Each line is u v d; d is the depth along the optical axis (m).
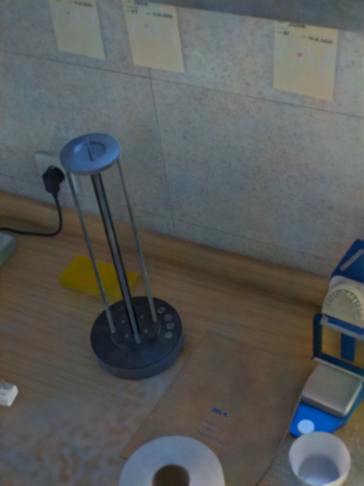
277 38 1.103
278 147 1.240
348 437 1.219
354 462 1.188
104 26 1.237
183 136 1.317
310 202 1.286
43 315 1.467
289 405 1.239
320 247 1.345
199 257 1.478
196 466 0.951
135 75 1.275
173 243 1.485
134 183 1.453
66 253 1.581
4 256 1.567
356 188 1.223
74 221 1.581
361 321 1.193
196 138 1.307
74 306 1.475
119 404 1.307
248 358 1.340
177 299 1.461
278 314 1.410
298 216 1.320
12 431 1.291
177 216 1.460
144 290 1.486
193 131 1.299
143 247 1.535
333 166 1.215
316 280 1.378
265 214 1.352
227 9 1.097
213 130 1.278
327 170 1.226
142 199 1.473
